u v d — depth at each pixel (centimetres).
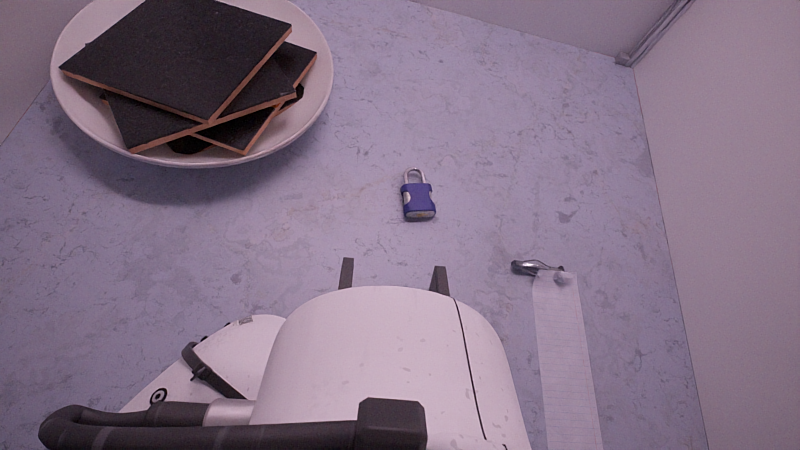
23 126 51.6
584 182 66.8
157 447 6.3
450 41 75.5
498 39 78.6
